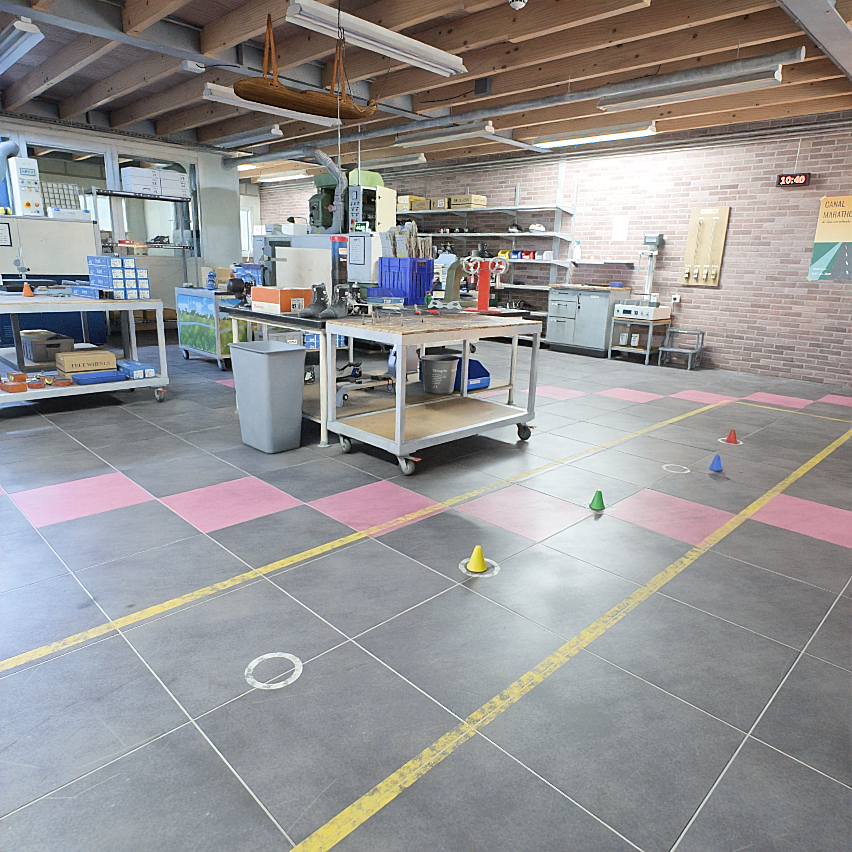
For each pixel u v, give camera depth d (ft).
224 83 19.346
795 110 20.145
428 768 4.583
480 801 4.317
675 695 5.466
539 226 27.649
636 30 13.861
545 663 5.843
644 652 6.065
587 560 7.930
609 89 16.217
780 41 15.225
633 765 4.678
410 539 8.348
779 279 22.064
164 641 5.968
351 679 5.524
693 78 14.787
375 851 3.924
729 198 22.798
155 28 15.391
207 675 5.509
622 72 18.143
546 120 22.355
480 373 15.995
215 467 10.898
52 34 16.986
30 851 3.844
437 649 5.996
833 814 4.315
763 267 22.370
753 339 23.011
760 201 22.087
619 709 5.268
